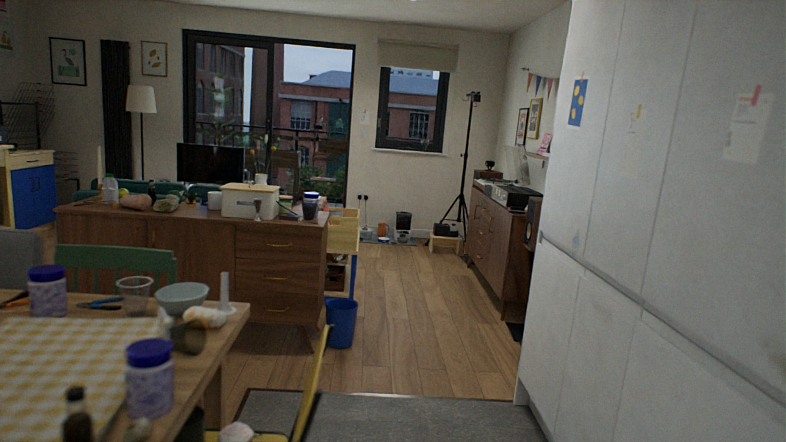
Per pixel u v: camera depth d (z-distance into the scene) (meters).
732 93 1.132
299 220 2.701
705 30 1.241
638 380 1.426
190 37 5.370
